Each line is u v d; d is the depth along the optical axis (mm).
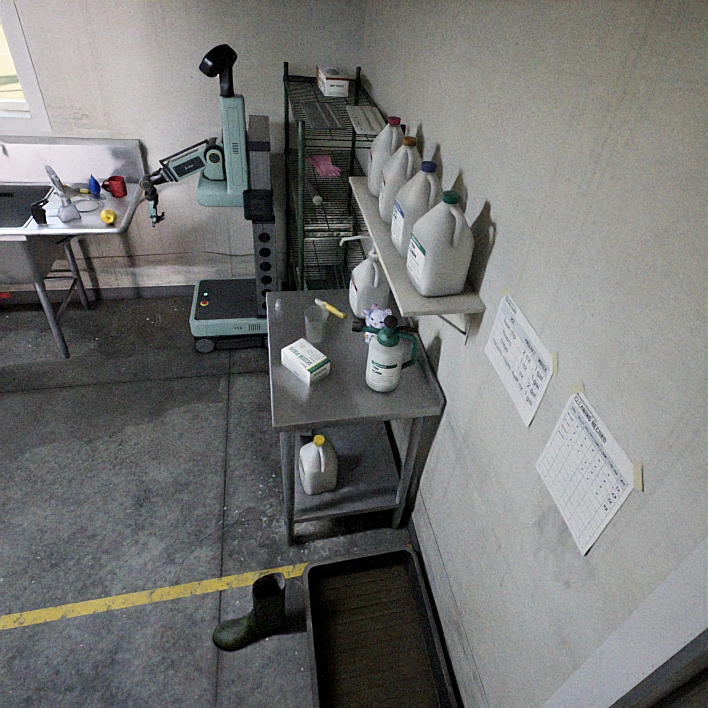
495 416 1364
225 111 2277
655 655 814
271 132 2975
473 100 1407
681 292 735
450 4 1538
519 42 1149
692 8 694
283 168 3126
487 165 1340
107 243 3168
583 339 968
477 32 1362
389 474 2266
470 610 1610
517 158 1183
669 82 738
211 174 2560
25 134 2690
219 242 3339
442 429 1793
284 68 2705
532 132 1113
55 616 1875
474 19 1376
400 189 1521
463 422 1594
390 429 2580
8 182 2759
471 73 1412
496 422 1360
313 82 2789
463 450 1605
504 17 1212
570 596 1052
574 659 1049
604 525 929
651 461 809
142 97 2707
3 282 2534
